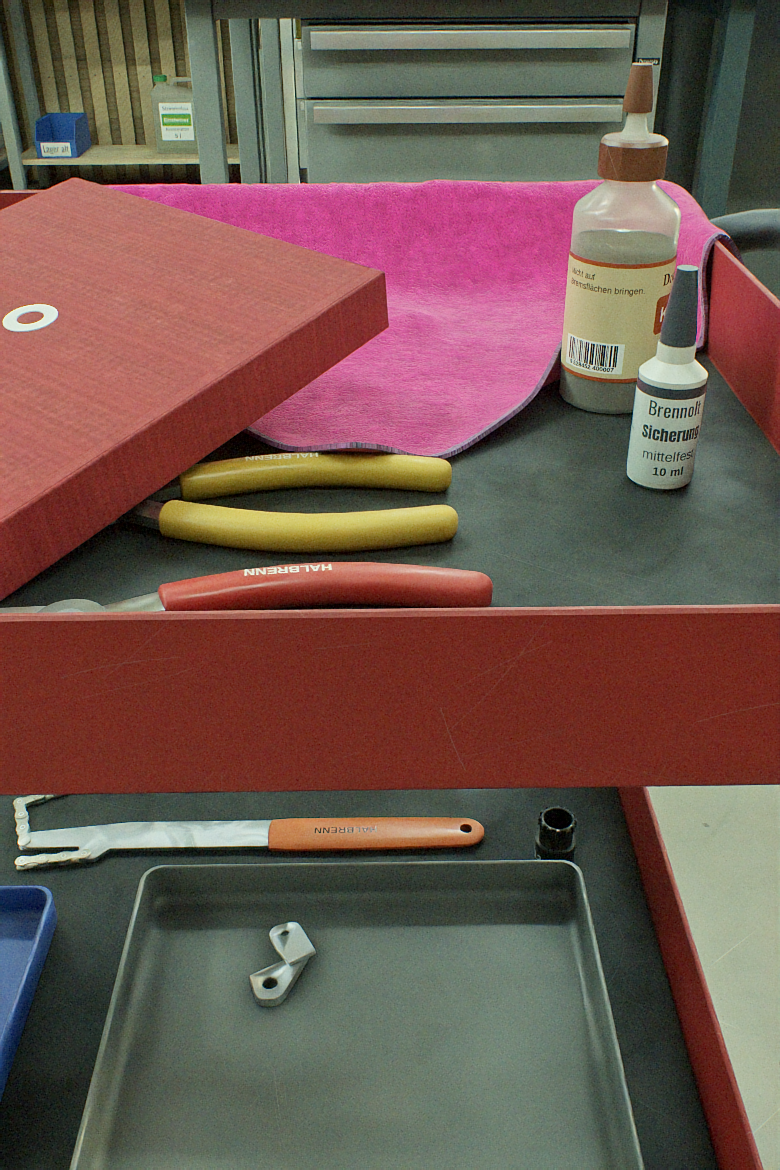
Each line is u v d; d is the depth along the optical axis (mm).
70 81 4236
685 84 2491
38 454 350
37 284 439
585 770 270
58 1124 535
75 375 385
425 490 397
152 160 4039
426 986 599
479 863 640
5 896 634
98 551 364
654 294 433
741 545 366
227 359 388
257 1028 577
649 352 446
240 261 446
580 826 706
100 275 443
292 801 727
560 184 608
